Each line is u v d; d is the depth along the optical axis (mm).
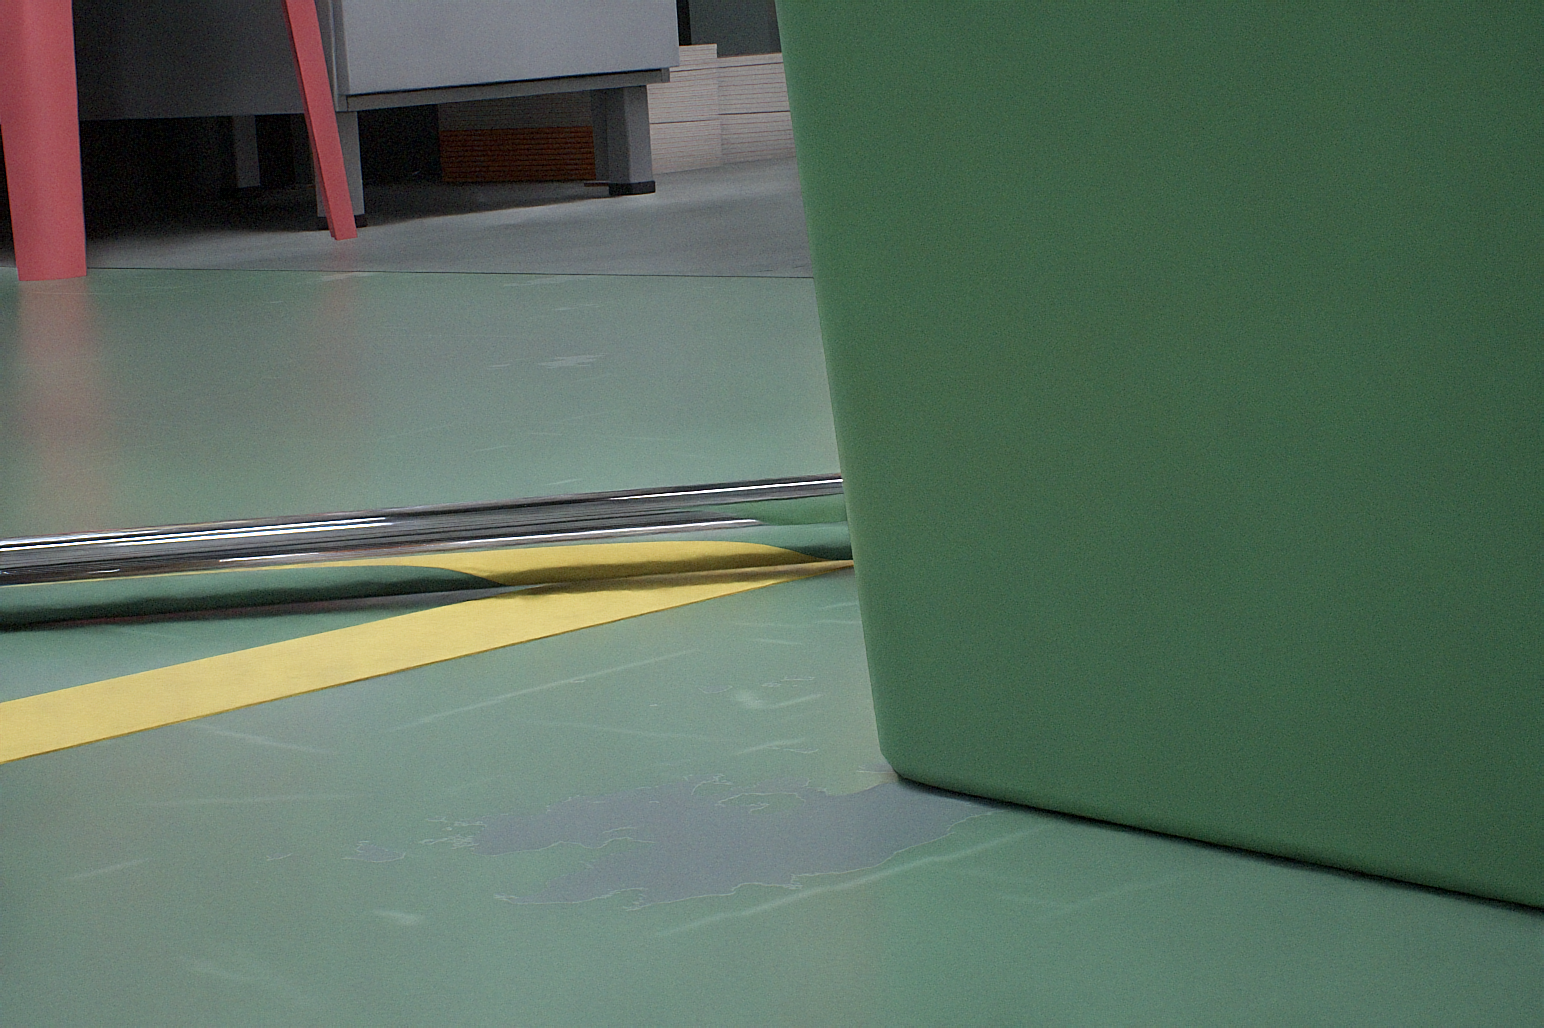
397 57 3142
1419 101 696
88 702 1027
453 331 2119
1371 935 706
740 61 3902
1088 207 772
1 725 1001
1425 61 693
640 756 913
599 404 1697
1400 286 708
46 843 856
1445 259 698
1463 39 685
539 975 714
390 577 1162
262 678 1048
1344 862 751
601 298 2283
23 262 2768
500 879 794
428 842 833
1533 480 692
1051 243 783
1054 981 688
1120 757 797
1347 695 740
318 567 1159
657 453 1505
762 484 1171
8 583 1155
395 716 983
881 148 821
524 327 2116
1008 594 816
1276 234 731
